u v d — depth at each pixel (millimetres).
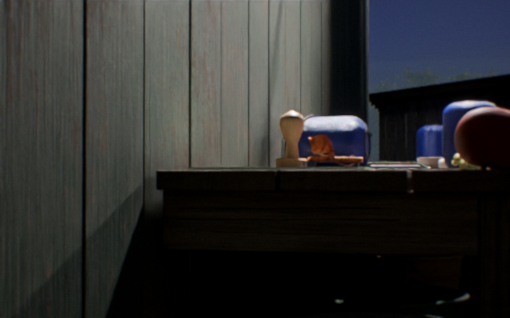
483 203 778
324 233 810
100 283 703
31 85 590
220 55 1073
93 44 691
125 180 758
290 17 1551
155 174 838
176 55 904
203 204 838
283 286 1472
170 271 882
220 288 1068
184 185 822
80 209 667
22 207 576
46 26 612
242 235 828
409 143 12166
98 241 699
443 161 1356
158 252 846
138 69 791
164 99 865
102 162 708
